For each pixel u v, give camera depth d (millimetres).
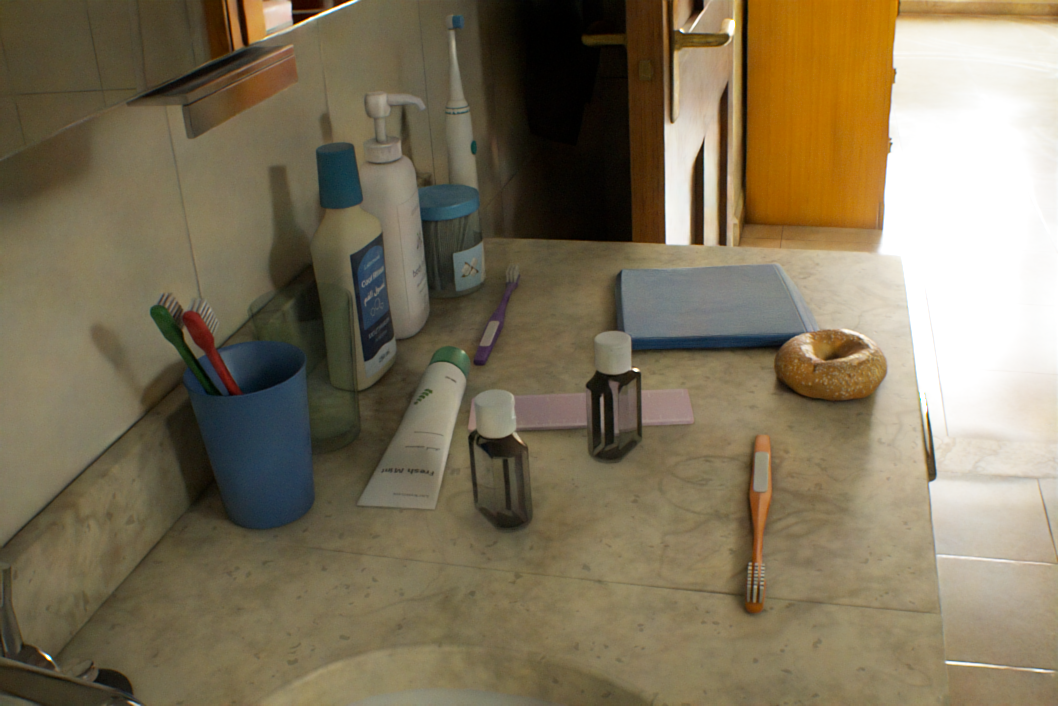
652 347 905
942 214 3642
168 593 661
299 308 886
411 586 653
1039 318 2881
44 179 610
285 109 885
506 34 1468
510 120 1513
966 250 3343
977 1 7043
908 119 4750
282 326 859
